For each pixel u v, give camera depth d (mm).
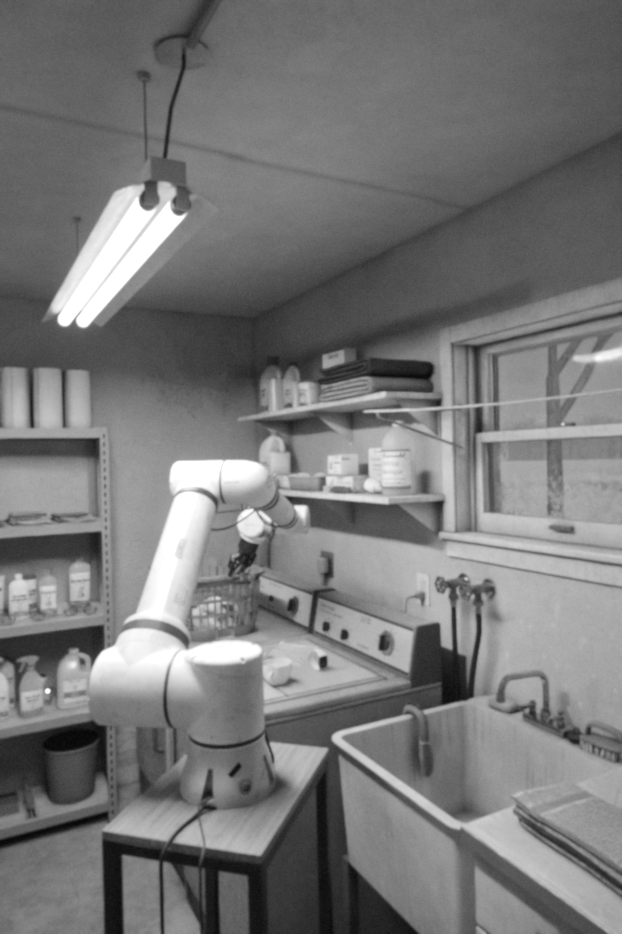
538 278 1918
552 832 1211
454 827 1382
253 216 2193
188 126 1596
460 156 1789
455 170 1876
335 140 1683
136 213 1282
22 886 2577
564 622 1861
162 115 1543
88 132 1614
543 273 1901
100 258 1585
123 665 1387
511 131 1657
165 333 3507
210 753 1328
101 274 1668
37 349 3209
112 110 1516
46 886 2574
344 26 1240
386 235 2411
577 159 1789
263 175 1880
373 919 2022
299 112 1543
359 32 1258
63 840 2887
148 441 3459
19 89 1423
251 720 1350
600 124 1632
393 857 1616
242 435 3708
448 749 2026
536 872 1162
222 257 2626
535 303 1912
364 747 1888
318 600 2692
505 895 1239
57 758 2975
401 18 1221
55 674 3234
